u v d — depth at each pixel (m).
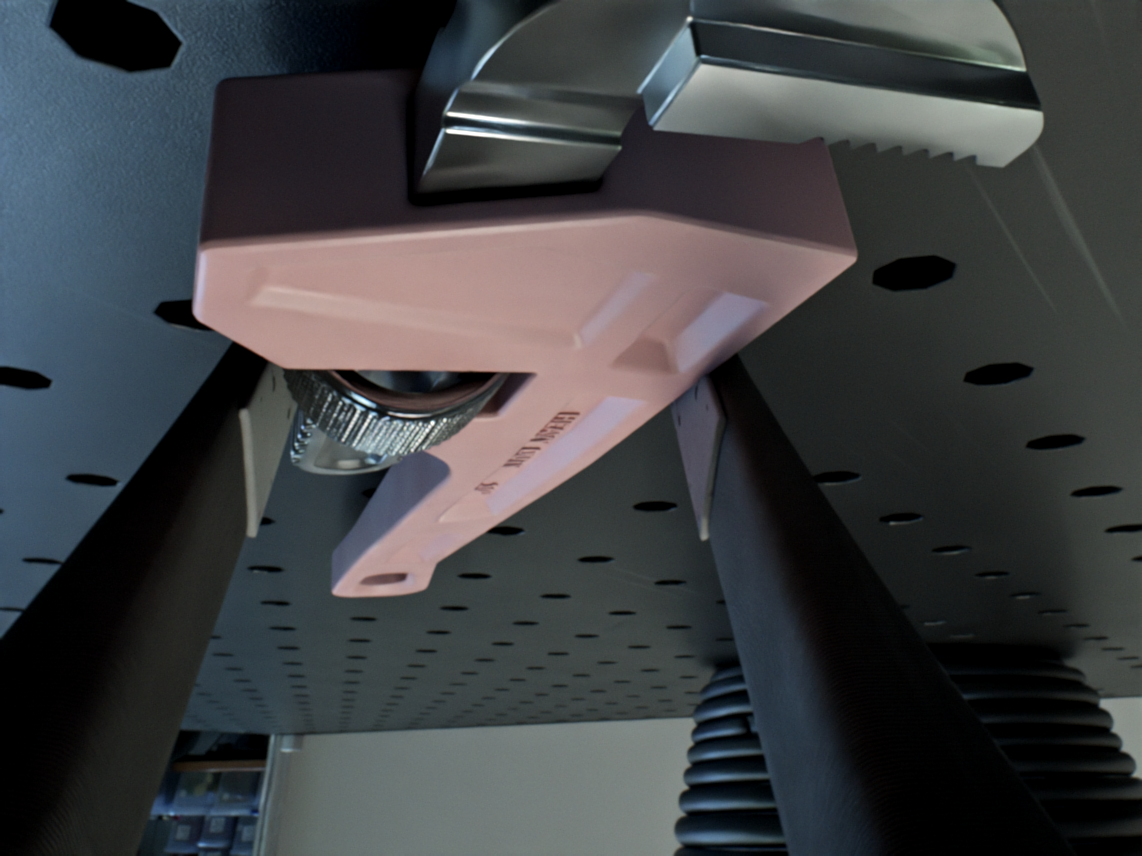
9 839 0.064
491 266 0.095
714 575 0.343
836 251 0.098
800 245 0.096
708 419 0.121
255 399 0.115
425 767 1.069
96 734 0.074
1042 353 0.172
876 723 0.077
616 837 0.924
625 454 0.222
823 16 0.070
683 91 0.070
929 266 0.151
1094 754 0.476
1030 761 0.458
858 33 0.073
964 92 0.076
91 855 0.073
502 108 0.078
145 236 0.135
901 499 0.256
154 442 0.214
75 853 0.070
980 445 0.217
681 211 0.089
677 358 0.124
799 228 0.096
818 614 0.088
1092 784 0.462
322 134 0.089
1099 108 0.111
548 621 0.432
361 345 0.104
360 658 0.546
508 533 0.291
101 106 0.110
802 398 0.191
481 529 0.208
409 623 0.436
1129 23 0.099
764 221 0.094
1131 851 0.447
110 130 0.114
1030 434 0.210
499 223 0.085
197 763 3.180
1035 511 0.267
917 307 0.156
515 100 0.078
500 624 0.439
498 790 1.010
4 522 0.275
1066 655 0.540
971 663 0.491
